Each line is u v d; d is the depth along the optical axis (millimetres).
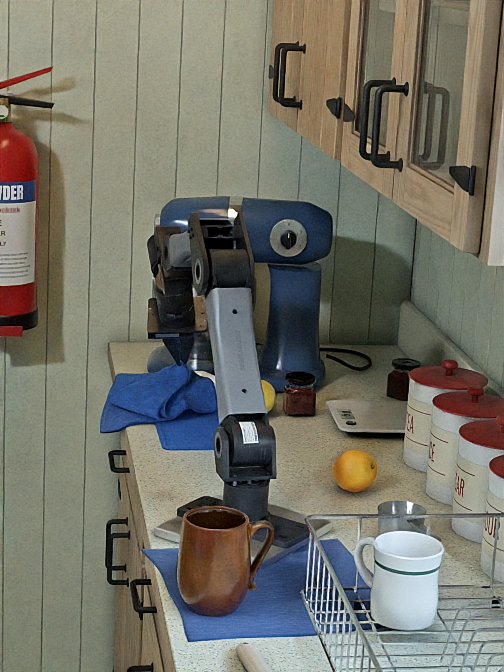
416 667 1676
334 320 3114
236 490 2038
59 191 2957
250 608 1847
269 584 1920
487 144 1573
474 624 1837
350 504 2218
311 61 2461
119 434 3110
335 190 3040
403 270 3107
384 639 1784
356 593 1869
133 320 3050
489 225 1574
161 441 2447
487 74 1553
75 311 3027
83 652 3229
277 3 2801
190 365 2779
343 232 3066
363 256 3086
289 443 2479
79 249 2994
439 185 1702
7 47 2869
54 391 3065
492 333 2576
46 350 3041
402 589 1752
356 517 1852
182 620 1804
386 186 1942
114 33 2892
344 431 2557
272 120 2983
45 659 3220
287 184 3022
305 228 2726
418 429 2366
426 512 2079
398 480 2331
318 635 1743
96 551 3171
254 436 2039
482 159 1576
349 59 2173
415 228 3089
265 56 2949
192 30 2913
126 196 2980
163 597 1866
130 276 3025
